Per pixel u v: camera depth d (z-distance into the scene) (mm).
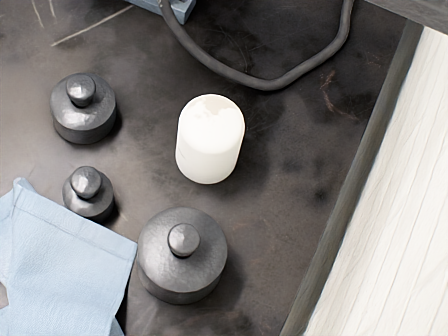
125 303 948
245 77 1060
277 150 1043
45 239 948
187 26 1127
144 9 1139
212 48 1112
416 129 777
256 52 1110
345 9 1125
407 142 807
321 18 1138
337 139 1051
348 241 969
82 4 1142
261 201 1010
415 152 712
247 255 978
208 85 1085
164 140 1047
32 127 1053
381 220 744
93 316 878
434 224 479
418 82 949
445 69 742
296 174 1028
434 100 731
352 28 1131
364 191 1052
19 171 1024
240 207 1006
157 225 928
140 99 1074
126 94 1077
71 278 940
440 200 494
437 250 437
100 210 962
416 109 851
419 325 397
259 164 1034
